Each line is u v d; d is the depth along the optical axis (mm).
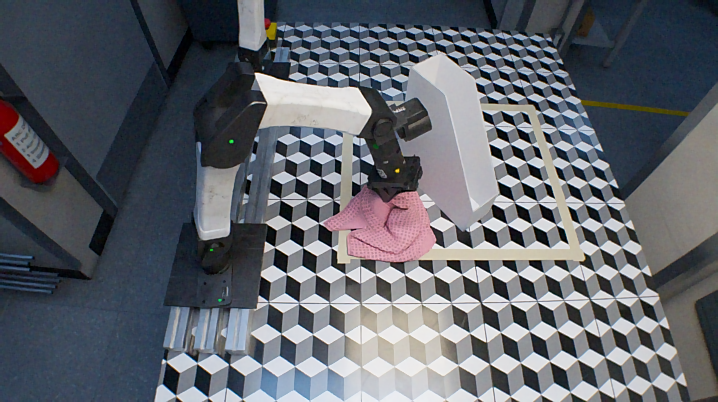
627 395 751
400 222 892
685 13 3394
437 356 794
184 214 2001
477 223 967
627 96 2633
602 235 959
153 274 1818
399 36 1366
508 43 1374
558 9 2044
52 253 1552
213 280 807
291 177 1022
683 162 968
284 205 976
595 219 984
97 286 1771
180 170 2150
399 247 896
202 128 531
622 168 2268
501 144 1109
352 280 878
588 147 1118
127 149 2056
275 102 521
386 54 1307
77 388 1521
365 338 810
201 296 787
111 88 1870
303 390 751
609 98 2608
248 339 785
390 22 2962
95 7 1671
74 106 1606
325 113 587
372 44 1335
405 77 1247
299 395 745
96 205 1821
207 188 607
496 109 1184
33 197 1407
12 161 1222
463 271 897
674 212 997
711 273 958
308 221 954
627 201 1209
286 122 567
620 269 909
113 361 1594
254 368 769
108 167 1892
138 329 1675
